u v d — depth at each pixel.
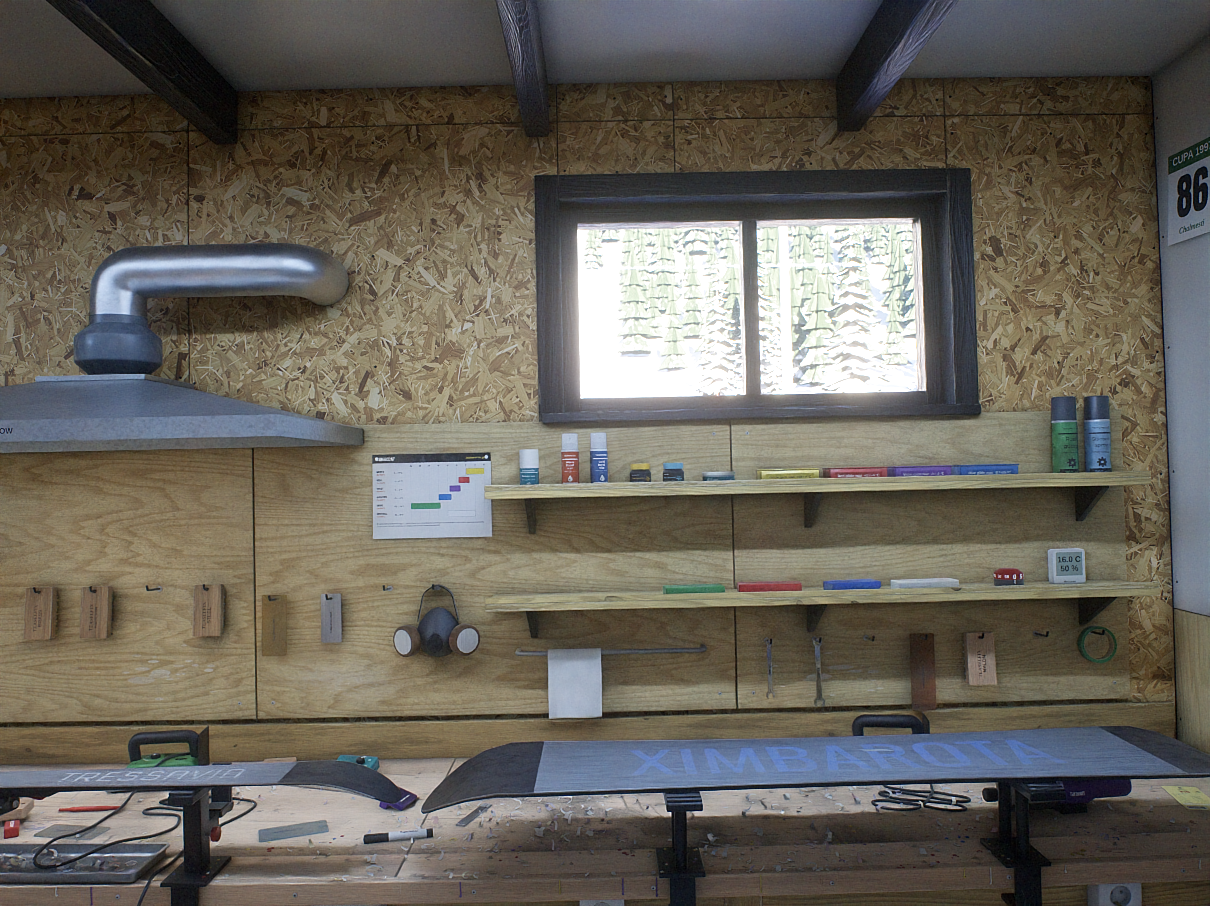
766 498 2.277
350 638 2.263
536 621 2.230
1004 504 2.280
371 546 2.269
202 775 1.599
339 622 2.234
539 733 2.239
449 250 2.311
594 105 2.323
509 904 1.657
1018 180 2.322
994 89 2.328
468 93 2.322
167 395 1.856
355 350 2.303
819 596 2.103
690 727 2.241
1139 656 2.291
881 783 1.513
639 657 2.265
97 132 2.314
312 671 2.260
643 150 2.320
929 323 2.387
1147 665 2.291
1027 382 2.308
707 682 2.264
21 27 1.955
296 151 2.316
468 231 2.312
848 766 1.584
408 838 1.733
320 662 2.261
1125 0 1.943
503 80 2.297
